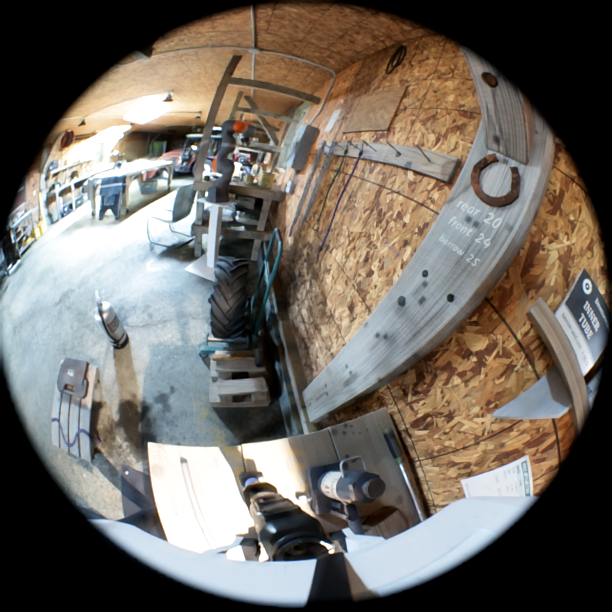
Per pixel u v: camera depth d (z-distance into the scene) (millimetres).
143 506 275
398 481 302
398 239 522
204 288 1776
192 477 214
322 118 1032
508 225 174
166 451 231
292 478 283
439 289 343
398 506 236
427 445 336
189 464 234
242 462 283
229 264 1100
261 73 872
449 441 281
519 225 150
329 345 884
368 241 657
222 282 1010
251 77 966
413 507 226
